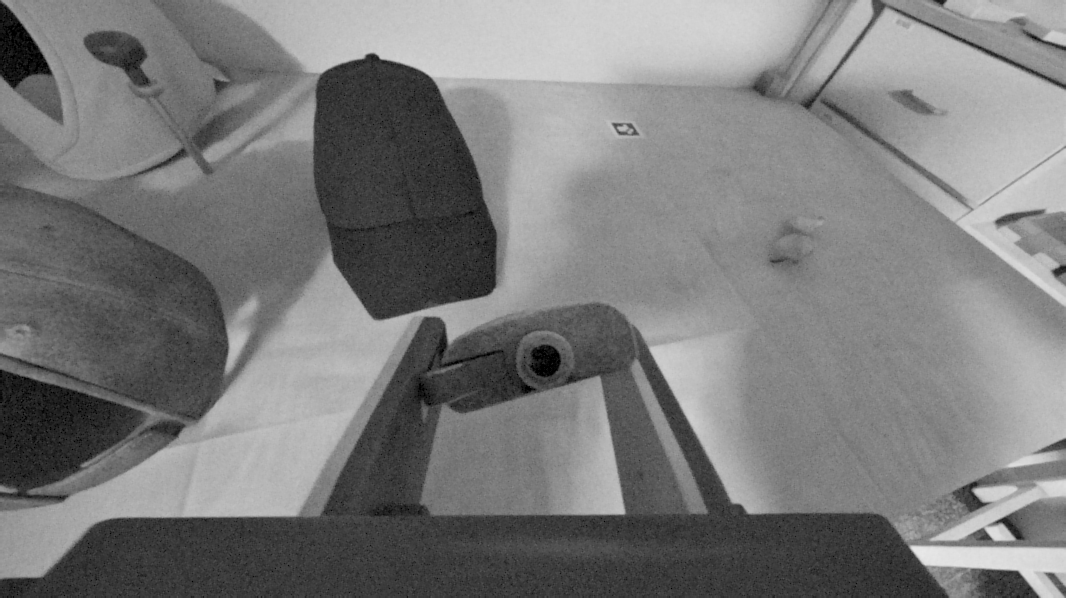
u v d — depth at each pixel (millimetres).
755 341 347
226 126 415
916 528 998
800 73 713
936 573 937
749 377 321
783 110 704
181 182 354
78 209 203
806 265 428
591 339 79
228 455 226
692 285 379
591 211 426
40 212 182
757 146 594
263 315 285
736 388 312
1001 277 476
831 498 268
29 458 210
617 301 350
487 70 578
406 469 66
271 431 237
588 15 553
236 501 213
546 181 448
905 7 820
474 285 294
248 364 261
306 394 255
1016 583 953
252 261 313
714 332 345
